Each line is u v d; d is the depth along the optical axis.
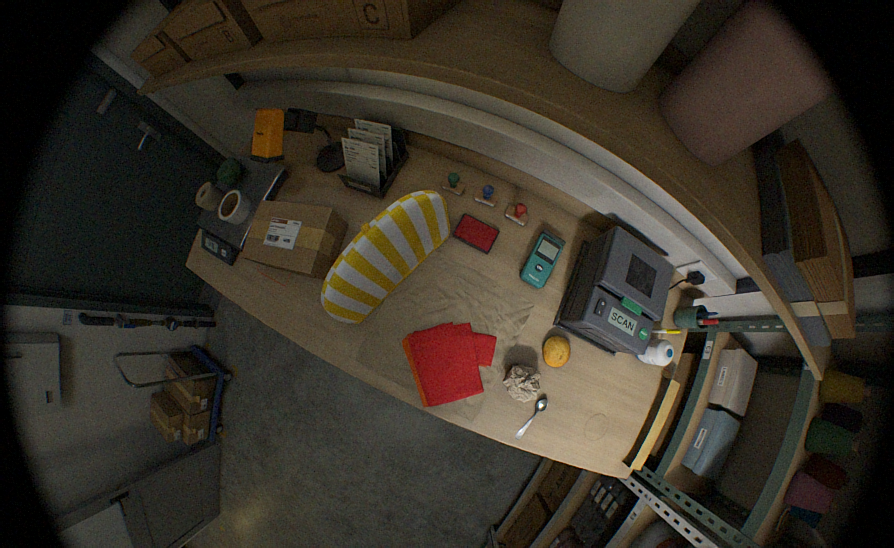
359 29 0.135
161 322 0.959
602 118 0.142
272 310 0.574
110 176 0.397
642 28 0.073
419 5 0.116
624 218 0.453
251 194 0.538
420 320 0.574
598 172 0.398
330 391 1.456
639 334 0.446
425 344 0.556
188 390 1.075
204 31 0.099
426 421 1.454
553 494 1.130
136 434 0.820
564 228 0.586
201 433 1.187
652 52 0.091
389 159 0.508
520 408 0.569
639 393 0.571
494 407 0.569
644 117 0.143
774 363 0.489
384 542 1.414
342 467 1.437
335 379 1.459
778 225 0.117
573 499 0.929
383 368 0.570
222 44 0.130
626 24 0.077
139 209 0.647
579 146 0.387
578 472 1.051
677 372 0.752
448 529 1.423
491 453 1.448
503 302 0.577
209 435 1.269
